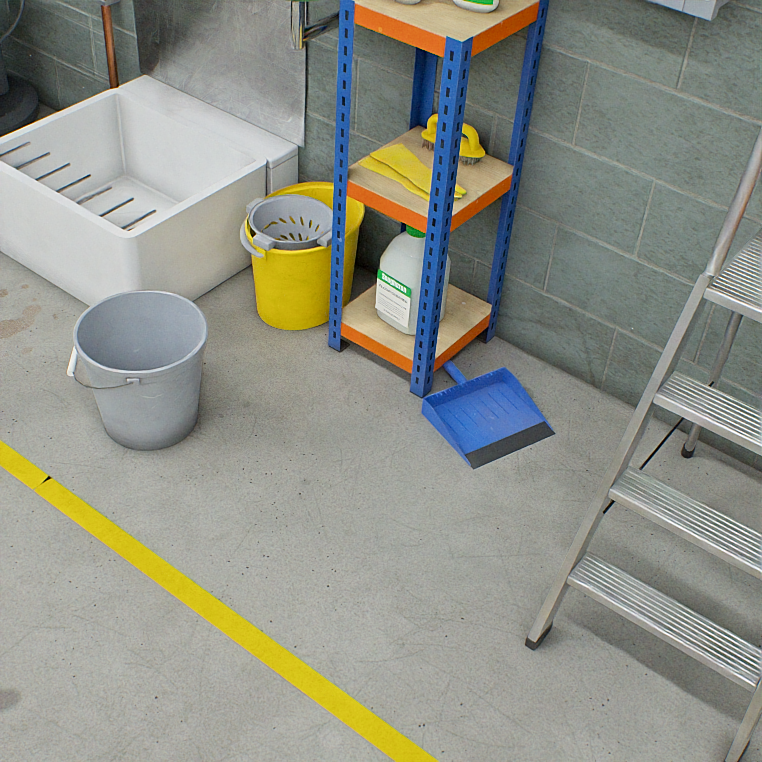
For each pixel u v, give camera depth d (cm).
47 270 293.1
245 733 199.9
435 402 266.0
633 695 210.2
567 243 258.2
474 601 224.7
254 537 234.1
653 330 255.3
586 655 216.4
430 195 233.3
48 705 202.0
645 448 260.7
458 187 245.3
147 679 207.1
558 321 272.3
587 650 217.3
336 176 248.5
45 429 254.8
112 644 212.5
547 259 264.4
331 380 272.7
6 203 288.3
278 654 212.7
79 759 194.4
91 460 248.2
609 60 227.2
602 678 212.7
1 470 244.5
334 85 279.6
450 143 222.6
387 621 219.9
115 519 235.8
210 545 231.9
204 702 204.2
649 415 193.7
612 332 263.3
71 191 317.9
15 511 235.9
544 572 231.3
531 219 261.3
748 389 247.3
